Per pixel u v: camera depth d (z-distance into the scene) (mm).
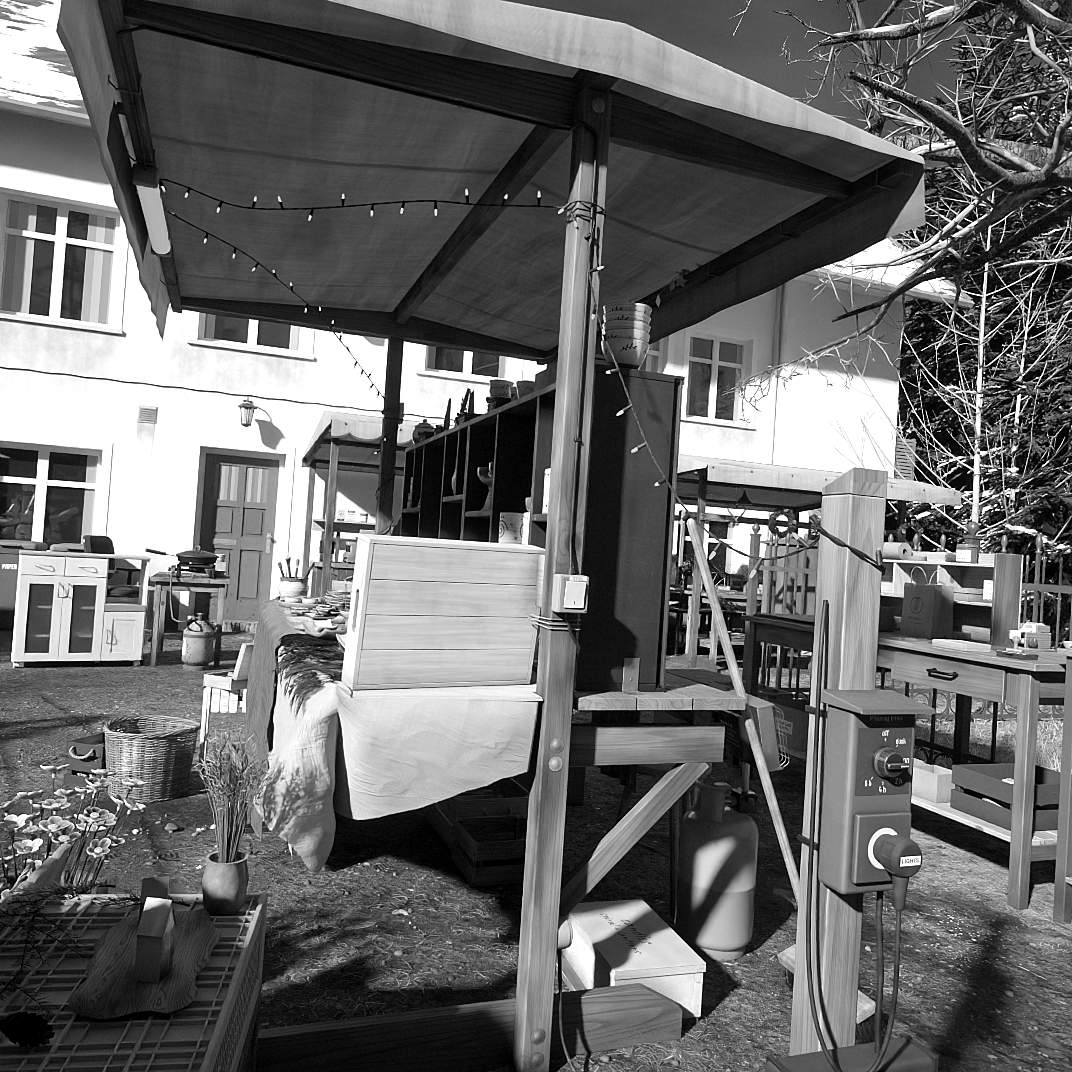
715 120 2077
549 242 2948
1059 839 2920
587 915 2356
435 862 3083
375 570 1782
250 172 2426
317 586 9244
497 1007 1896
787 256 2561
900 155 2026
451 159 2407
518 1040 1870
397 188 2588
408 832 3381
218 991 1257
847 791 1062
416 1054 1832
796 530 12103
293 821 1616
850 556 1124
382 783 1711
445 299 3811
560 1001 1888
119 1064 1083
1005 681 3114
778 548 6449
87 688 5848
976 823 3192
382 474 4076
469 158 2407
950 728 6365
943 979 2443
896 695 1123
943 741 5807
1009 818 3127
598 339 3865
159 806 3497
